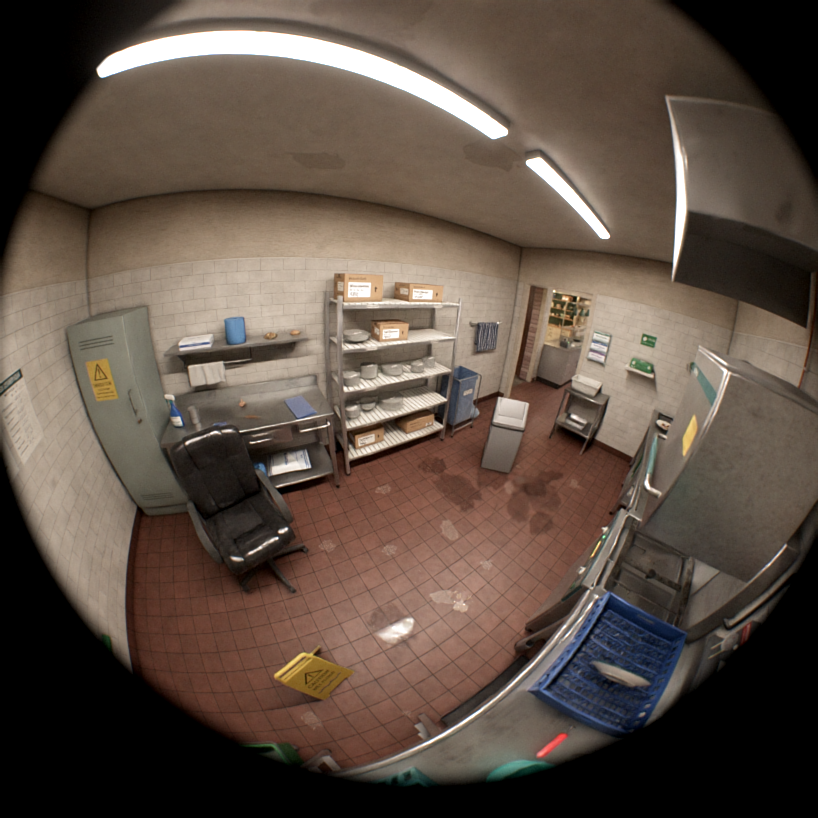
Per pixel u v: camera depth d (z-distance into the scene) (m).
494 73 0.425
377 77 0.438
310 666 0.418
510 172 1.171
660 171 0.594
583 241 2.350
